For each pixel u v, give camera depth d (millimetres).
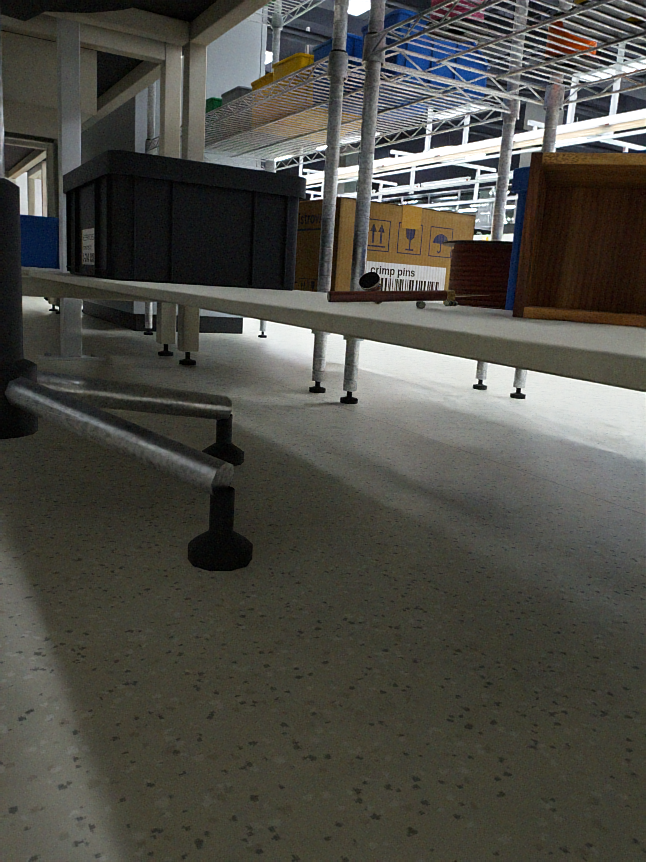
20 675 371
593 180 586
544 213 639
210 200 1034
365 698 372
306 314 440
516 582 535
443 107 1573
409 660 413
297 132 1945
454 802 301
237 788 300
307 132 1933
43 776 300
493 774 320
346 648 421
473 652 427
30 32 1522
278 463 833
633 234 620
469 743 341
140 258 1005
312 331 1358
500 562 573
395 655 417
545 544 621
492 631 455
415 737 342
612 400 1553
